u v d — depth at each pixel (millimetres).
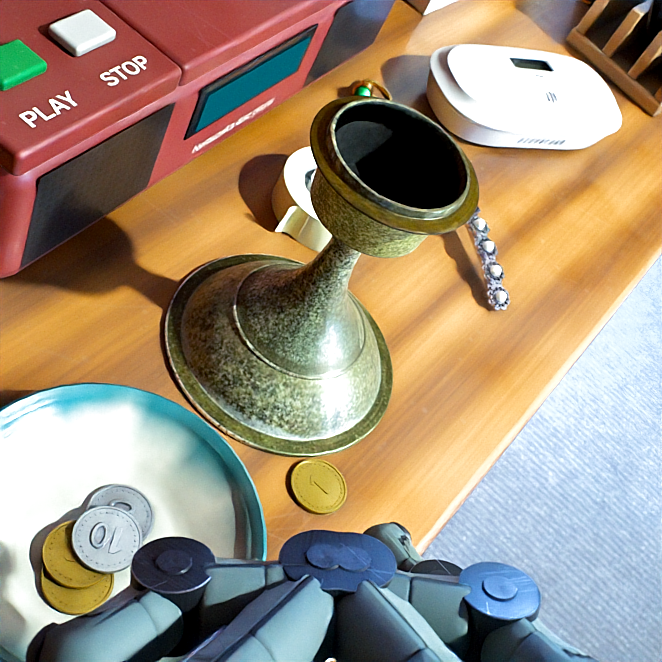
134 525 341
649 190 615
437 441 430
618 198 596
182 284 423
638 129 653
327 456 403
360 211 316
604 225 574
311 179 469
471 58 563
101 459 355
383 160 366
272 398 389
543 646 172
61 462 348
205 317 401
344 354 399
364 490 400
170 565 180
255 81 445
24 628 306
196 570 180
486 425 447
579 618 1340
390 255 343
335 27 489
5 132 325
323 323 387
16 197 343
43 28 361
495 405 456
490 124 546
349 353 402
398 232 330
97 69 359
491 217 537
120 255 422
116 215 435
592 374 1639
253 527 345
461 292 492
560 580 1365
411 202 366
